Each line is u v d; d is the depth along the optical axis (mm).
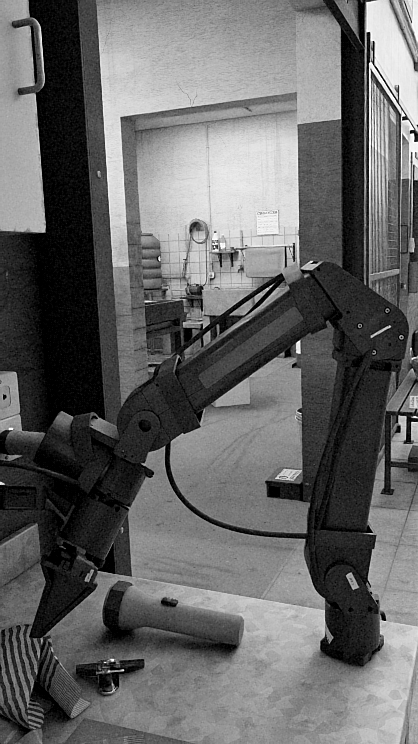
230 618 755
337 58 2897
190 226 8761
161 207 8999
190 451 4268
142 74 4326
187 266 8997
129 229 4600
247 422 4966
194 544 2866
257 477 3711
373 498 3324
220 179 8604
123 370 4767
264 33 3976
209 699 668
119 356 4761
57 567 647
